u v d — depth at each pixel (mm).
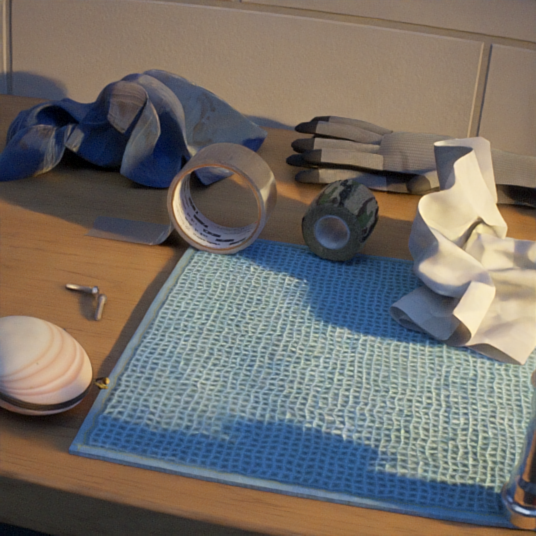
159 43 968
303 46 941
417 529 468
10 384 501
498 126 937
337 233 727
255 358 592
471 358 608
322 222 718
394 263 719
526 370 600
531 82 910
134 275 680
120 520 480
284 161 896
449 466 510
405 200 836
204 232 723
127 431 517
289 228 767
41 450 500
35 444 504
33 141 800
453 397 568
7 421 520
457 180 643
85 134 823
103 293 654
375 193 845
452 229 663
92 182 820
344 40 929
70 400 514
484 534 467
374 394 566
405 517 476
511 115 929
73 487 478
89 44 984
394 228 783
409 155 841
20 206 767
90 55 989
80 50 989
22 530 543
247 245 700
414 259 681
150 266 693
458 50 911
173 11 950
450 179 648
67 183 815
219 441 516
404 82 936
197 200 802
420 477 500
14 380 502
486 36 901
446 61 918
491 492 492
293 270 698
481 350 615
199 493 482
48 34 987
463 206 650
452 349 616
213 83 977
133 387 554
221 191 823
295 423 536
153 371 570
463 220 658
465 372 593
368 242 756
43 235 724
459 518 474
